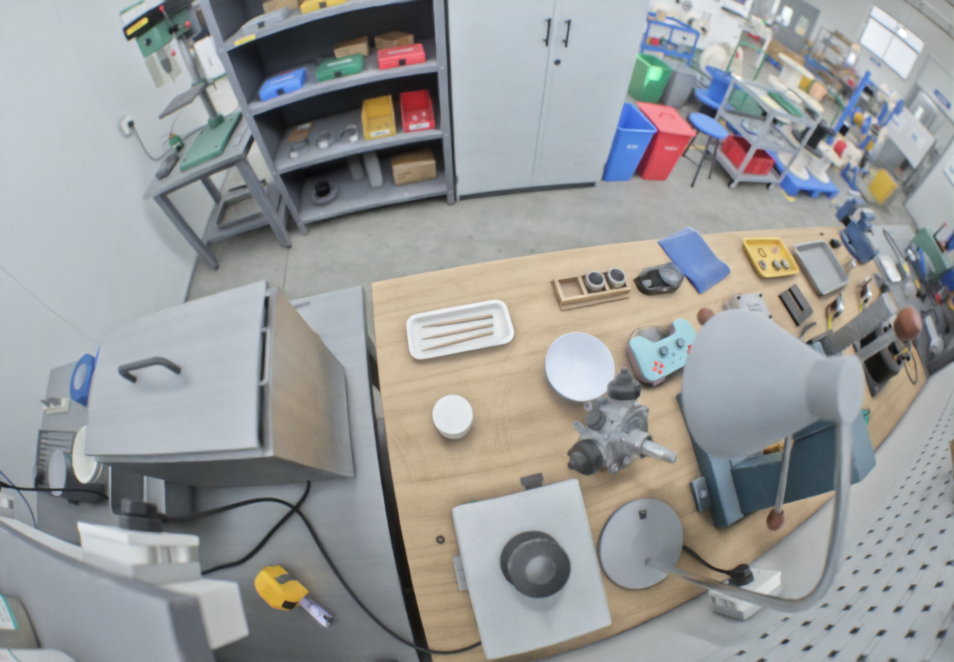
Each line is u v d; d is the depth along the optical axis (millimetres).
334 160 1968
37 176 514
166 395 291
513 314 681
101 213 957
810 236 835
